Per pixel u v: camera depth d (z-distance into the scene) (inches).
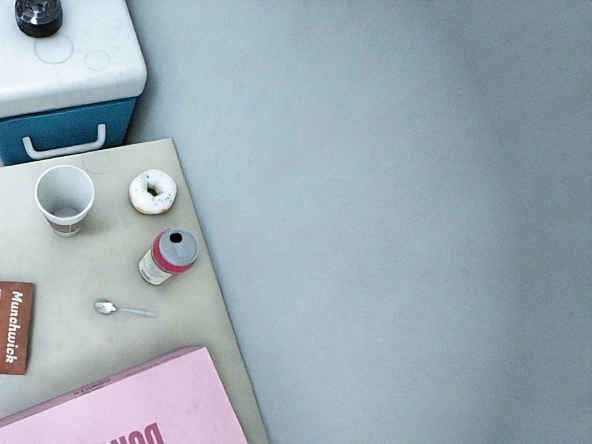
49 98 22.02
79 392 16.79
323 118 11.22
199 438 15.23
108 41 22.19
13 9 22.68
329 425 13.85
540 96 6.34
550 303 6.77
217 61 16.51
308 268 13.29
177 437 15.22
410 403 10.19
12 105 21.93
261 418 18.41
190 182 22.24
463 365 8.56
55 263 20.27
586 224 6.09
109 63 21.73
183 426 15.34
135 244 20.71
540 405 7.23
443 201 8.29
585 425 6.61
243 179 16.37
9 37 22.06
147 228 21.00
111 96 23.08
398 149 9.08
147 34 24.29
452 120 7.77
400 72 8.64
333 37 10.27
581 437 6.69
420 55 8.13
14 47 21.86
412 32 8.20
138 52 22.09
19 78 21.25
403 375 10.24
